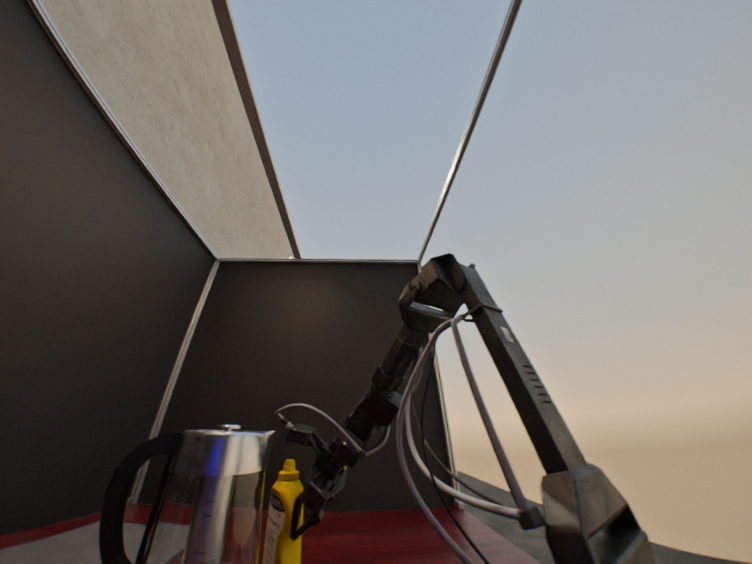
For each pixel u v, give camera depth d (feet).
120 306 2.333
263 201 7.454
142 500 2.343
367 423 1.390
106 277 2.184
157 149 3.293
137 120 2.926
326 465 1.387
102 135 2.078
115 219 2.265
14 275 1.475
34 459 1.518
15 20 1.279
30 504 1.437
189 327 3.388
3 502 1.273
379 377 1.336
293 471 1.495
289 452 2.677
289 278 3.988
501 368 0.784
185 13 3.594
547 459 0.602
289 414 2.894
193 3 3.752
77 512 1.768
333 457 1.341
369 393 1.503
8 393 1.408
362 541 1.736
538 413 0.655
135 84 2.843
